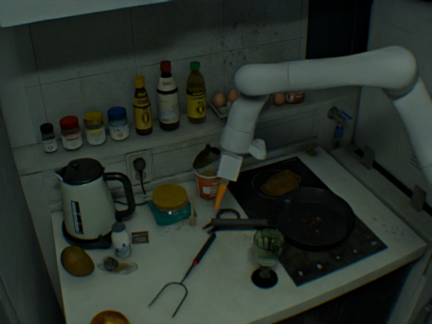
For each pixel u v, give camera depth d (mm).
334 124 1532
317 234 1116
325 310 1025
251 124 971
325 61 859
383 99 1282
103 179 1141
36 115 1315
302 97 1452
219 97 1417
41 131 1263
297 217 1188
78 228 1142
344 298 1030
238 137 974
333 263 1020
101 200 1136
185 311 948
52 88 1297
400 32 1161
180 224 1226
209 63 1415
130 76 1354
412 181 1195
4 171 960
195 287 1012
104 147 1309
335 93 1502
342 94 1490
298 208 1222
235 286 1002
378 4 1236
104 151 1289
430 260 1078
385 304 1137
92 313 958
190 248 1136
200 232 1189
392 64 759
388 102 1261
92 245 1147
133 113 1407
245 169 1440
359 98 1521
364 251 1039
